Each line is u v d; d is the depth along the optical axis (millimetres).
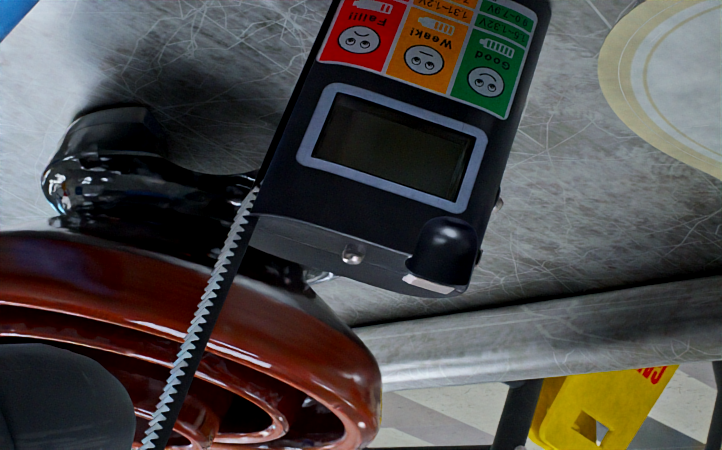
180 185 369
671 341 392
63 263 324
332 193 247
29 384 120
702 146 209
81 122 387
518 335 440
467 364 454
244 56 340
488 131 264
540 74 316
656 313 400
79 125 387
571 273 424
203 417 361
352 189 249
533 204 383
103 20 339
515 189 377
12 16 298
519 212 391
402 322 494
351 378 345
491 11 276
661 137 209
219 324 322
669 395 3195
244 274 337
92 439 122
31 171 446
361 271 260
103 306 317
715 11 174
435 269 257
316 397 341
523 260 423
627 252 399
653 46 186
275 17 319
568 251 409
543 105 330
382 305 491
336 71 260
